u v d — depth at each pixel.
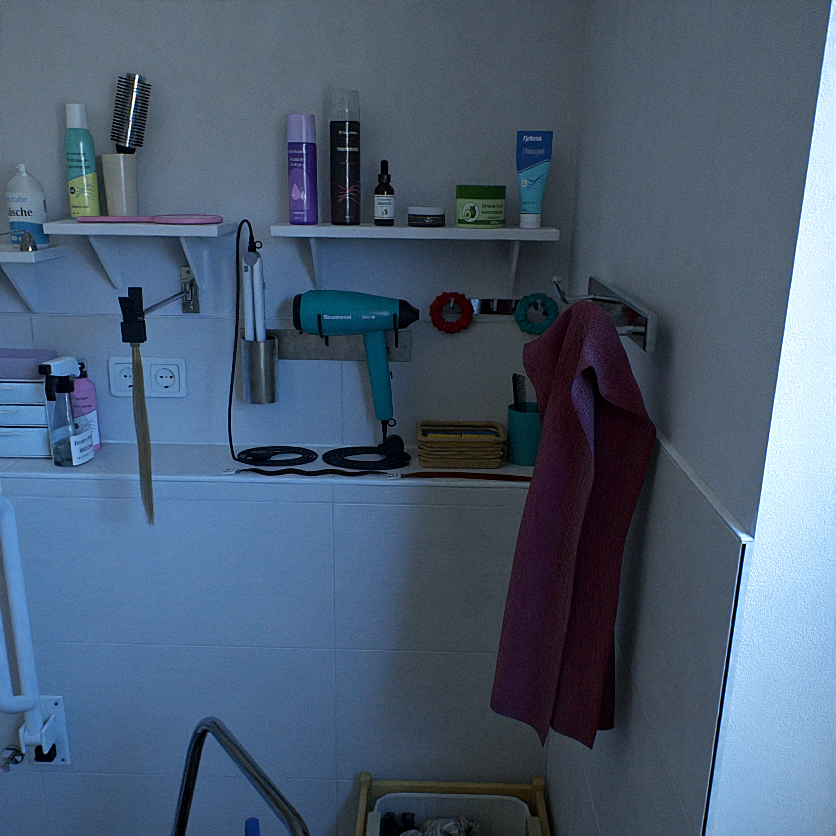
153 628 1.592
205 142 1.521
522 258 1.569
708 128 0.794
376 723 1.643
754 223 0.676
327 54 1.474
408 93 1.490
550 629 1.032
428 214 1.454
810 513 0.656
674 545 0.842
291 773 1.681
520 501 1.501
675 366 0.885
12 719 1.659
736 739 0.718
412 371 1.626
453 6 1.447
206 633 1.593
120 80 1.448
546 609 1.029
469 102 1.492
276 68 1.483
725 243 0.742
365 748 1.660
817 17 0.572
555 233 1.437
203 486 1.506
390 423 1.658
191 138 1.520
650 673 0.922
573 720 1.025
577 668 1.008
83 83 1.497
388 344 1.608
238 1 1.453
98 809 1.718
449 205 1.544
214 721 1.170
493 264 1.573
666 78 0.941
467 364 1.620
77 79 1.495
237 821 1.718
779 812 0.738
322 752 1.665
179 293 1.522
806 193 0.587
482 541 1.525
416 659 1.599
